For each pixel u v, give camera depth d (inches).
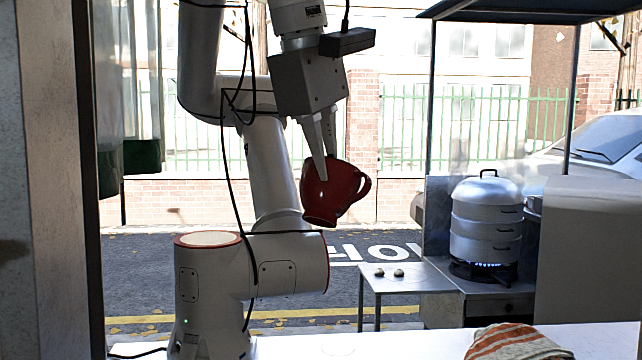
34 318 21.09
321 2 26.93
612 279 65.34
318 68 27.40
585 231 66.10
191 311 31.93
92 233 29.89
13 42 19.49
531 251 101.91
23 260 20.70
